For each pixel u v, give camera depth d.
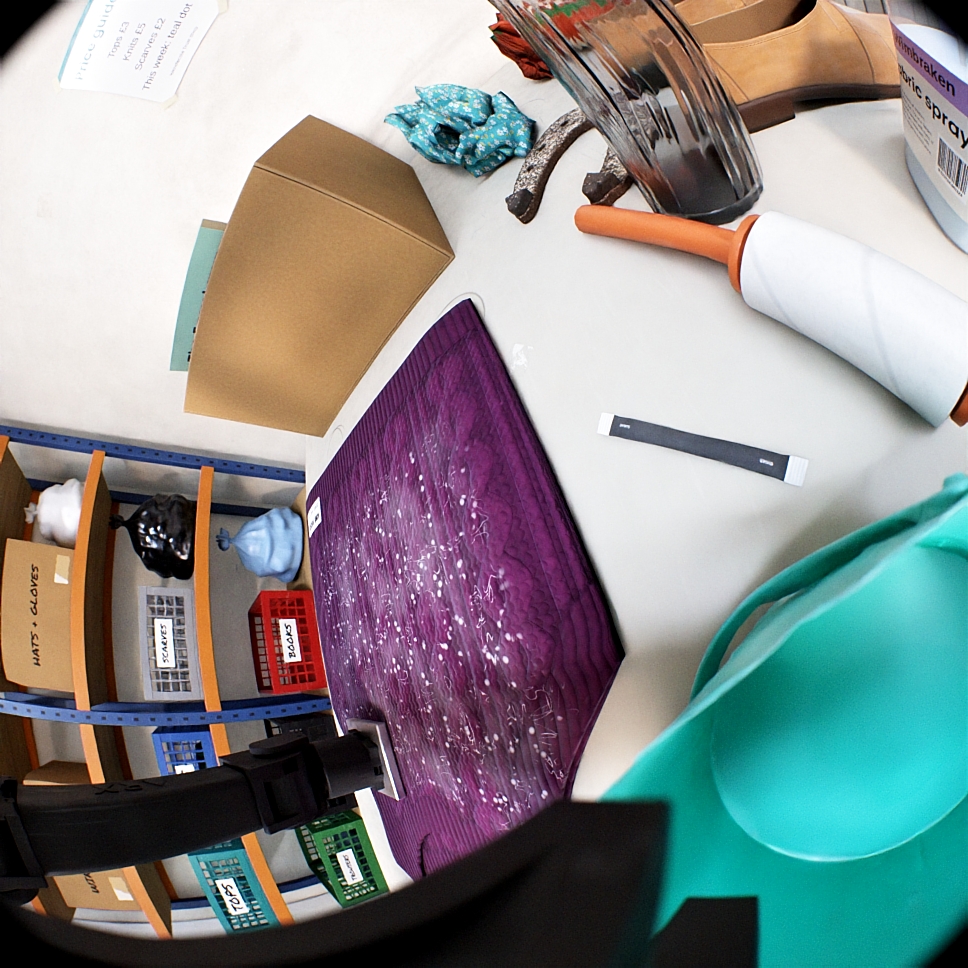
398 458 0.321
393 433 0.333
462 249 0.323
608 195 0.193
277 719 1.002
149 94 0.170
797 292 0.093
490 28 0.186
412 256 0.314
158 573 0.952
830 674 0.095
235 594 1.337
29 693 0.442
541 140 0.246
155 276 0.510
